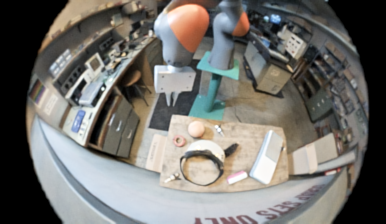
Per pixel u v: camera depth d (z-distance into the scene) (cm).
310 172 60.5
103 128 64.4
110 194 13.1
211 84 100.3
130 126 105.1
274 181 39.9
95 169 23.2
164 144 76.6
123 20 86.0
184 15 17.0
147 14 130.1
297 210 6.5
